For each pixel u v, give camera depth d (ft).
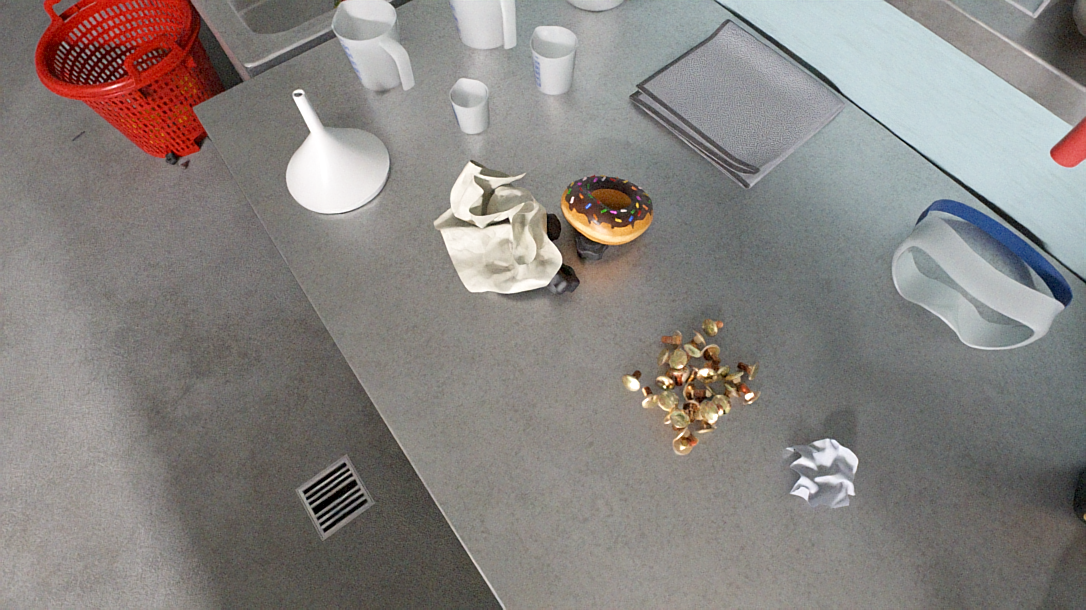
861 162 2.204
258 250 5.518
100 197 5.840
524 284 1.888
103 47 5.772
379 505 4.456
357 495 4.494
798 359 1.848
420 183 2.186
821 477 1.650
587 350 1.873
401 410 1.792
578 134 2.283
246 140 2.298
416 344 1.891
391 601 4.154
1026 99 1.825
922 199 2.123
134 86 5.001
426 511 4.433
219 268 5.435
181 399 4.859
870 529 1.615
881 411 1.768
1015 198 2.036
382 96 2.393
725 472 1.694
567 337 1.894
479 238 2.018
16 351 5.077
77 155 6.102
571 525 1.635
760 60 2.385
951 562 1.572
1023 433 1.728
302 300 5.268
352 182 2.090
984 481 1.667
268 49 2.538
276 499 4.484
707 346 1.816
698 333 1.831
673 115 2.276
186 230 5.636
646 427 1.757
